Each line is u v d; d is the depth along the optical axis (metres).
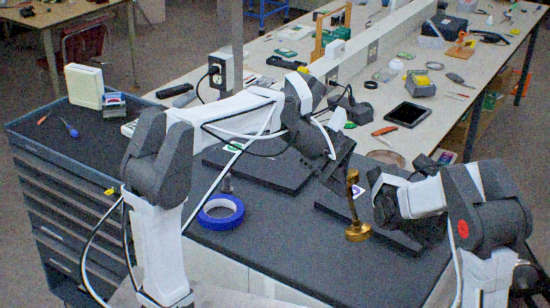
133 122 1.891
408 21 3.117
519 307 2.495
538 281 2.440
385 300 1.179
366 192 1.467
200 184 1.518
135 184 0.823
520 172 3.426
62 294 2.297
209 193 0.946
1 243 2.779
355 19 3.410
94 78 1.957
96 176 1.719
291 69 2.744
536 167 3.477
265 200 1.464
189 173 0.825
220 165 1.560
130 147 0.832
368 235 1.146
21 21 3.385
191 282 1.184
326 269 1.255
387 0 3.610
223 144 1.652
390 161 2.073
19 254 2.717
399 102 2.487
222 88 1.891
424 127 2.303
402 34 3.100
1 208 3.017
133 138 0.831
